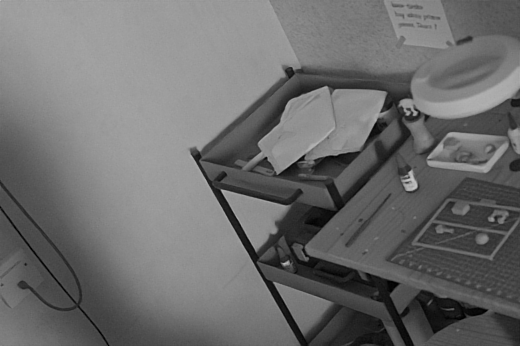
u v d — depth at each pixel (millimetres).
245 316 2364
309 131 2062
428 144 1839
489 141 1780
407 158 1858
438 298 2323
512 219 1584
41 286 2013
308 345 2435
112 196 2088
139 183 2125
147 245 2160
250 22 2252
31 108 1945
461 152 1777
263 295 2390
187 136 2187
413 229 1679
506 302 1447
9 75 1907
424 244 1618
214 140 2234
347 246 1715
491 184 1680
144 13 2075
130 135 2095
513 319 1825
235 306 2340
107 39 2029
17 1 1896
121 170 2093
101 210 2076
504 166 1710
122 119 2077
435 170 1789
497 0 1784
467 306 2246
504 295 1456
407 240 1657
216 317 2309
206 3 2169
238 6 2224
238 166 2164
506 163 1714
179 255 2218
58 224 2017
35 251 1993
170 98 2145
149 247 2164
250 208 2327
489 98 1370
